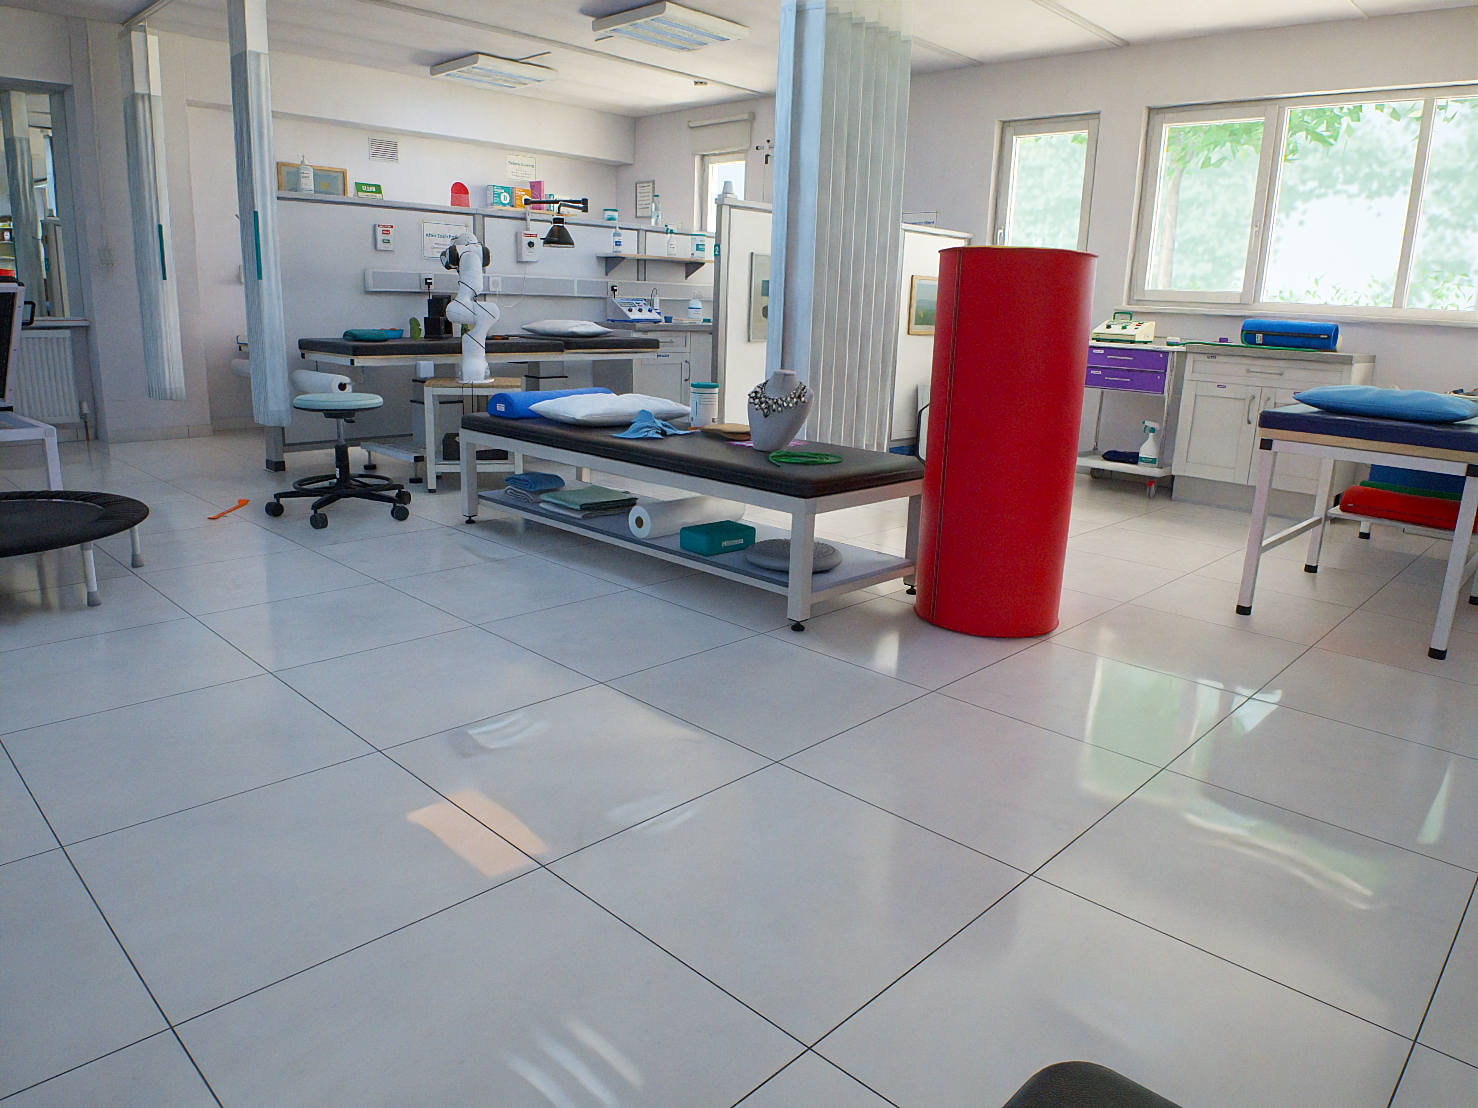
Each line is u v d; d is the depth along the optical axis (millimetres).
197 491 4664
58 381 5852
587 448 3507
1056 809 1940
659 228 6745
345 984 1367
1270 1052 1290
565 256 6265
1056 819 1901
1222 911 1610
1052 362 2741
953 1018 1349
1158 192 5620
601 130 8187
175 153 5947
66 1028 1246
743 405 5174
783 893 1632
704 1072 1237
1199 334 5502
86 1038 1232
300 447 5286
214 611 2936
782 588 3035
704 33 5421
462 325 5309
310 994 1343
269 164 4638
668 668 2622
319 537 3868
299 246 5068
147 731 2121
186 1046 1232
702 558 3261
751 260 4998
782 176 3770
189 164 6018
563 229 5585
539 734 2197
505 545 3847
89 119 5578
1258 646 2959
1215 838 1842
